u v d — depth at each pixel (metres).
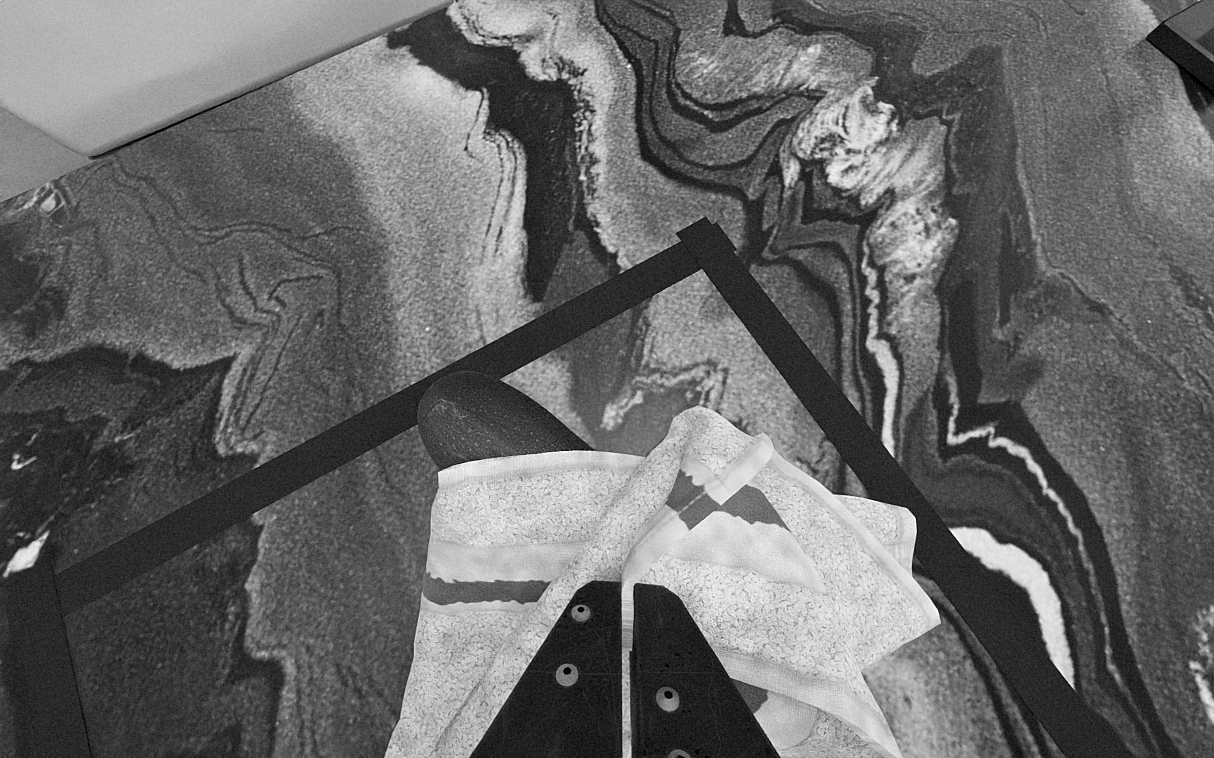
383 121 0.284
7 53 0.269
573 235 0.258
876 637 0.172
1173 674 0.193
